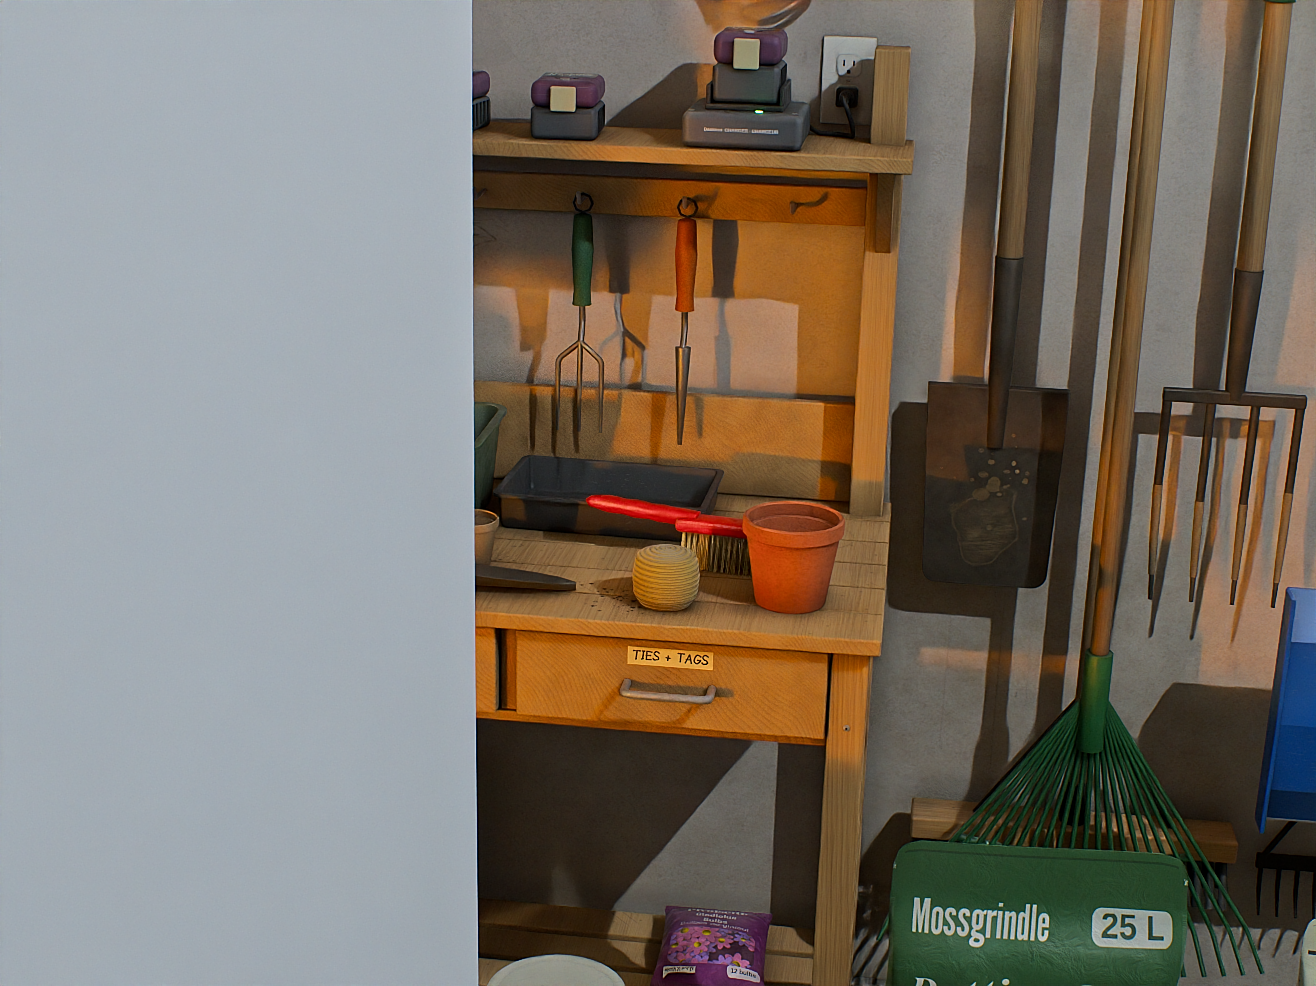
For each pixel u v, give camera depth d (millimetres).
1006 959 2367
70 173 548
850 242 2559
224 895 712
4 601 529
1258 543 2607
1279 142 2441
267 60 691
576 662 2220
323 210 763
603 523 2457
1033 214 2514
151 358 613
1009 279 2474
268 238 707
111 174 574
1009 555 2603
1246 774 2713
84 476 572
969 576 2620
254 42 677
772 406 2595
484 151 2369
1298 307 2502
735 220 2572
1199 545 2560
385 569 885
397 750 927
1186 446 2580
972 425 2555
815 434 2598
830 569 2223
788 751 2802
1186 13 2408
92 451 576
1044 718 2730
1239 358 2469
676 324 2628
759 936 2725
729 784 2832
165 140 610
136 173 591
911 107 2493
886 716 2763
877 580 2334
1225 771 2717
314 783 807
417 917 986
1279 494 2582
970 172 2508
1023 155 2425
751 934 2717
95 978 605
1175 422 2572
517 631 2219
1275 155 2388
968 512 2592
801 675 2185
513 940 2797
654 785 2850
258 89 685
